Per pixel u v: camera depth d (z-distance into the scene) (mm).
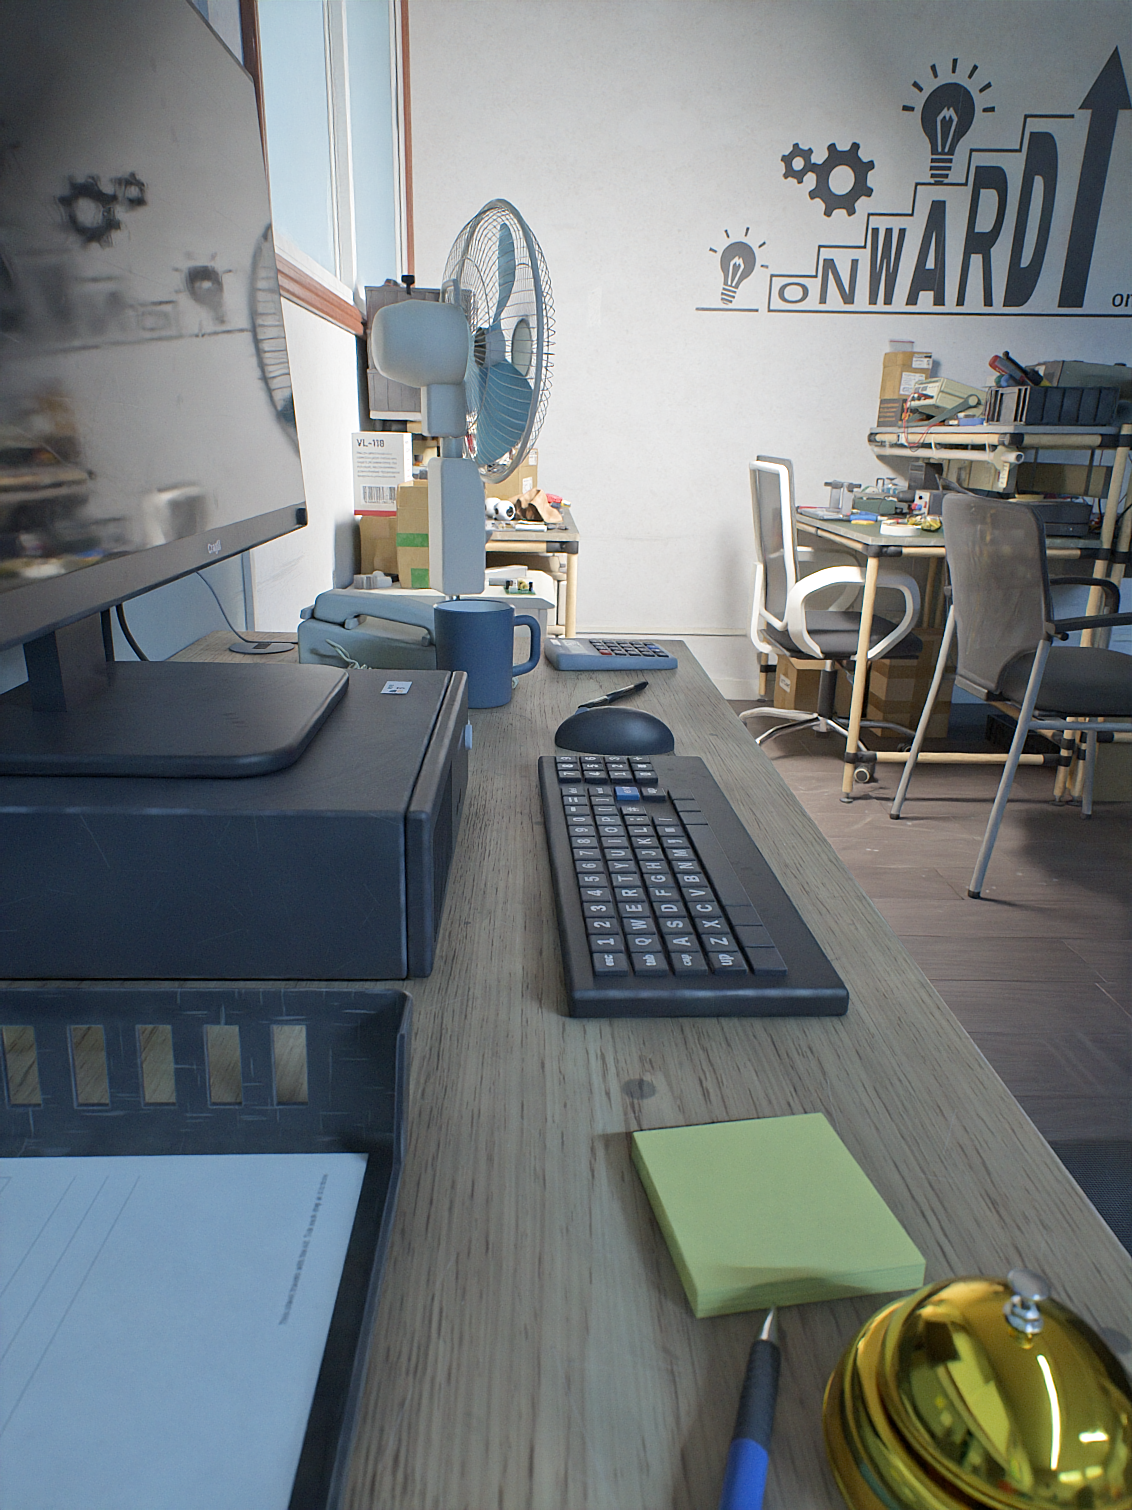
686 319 3734
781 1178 370
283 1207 359
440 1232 355
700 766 809
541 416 3819
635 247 3661
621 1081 439
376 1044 384
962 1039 478
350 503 2477
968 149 3600
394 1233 355
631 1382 303
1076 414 2728
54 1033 379
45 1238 345
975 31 3500
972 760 2973
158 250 527
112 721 567
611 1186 379
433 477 1678
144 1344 307
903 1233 347
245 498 654
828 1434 285
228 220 655
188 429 555
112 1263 335
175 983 508
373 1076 387
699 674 1189
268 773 527
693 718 1003
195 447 564
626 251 3664
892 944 565
